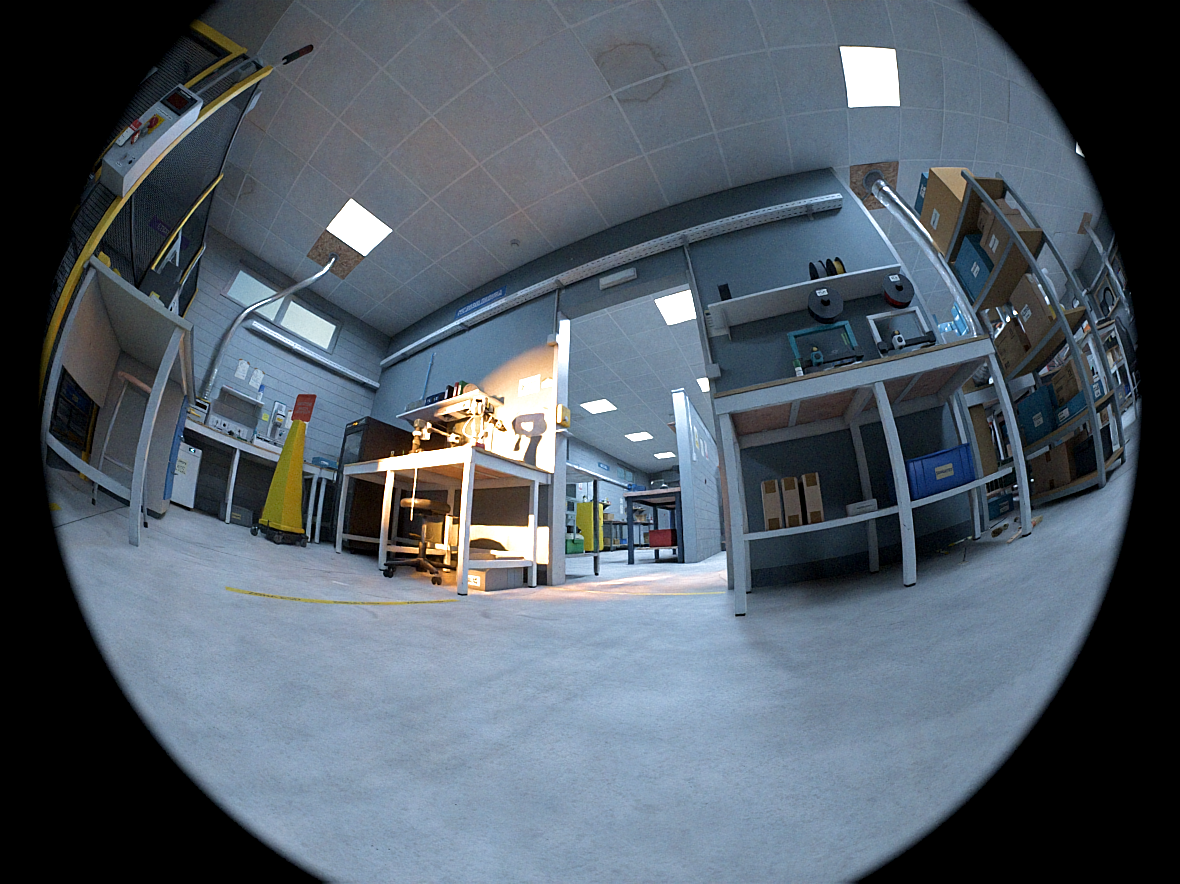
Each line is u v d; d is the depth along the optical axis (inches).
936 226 48.80
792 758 7.52
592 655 27.73
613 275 103.96
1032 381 34.46
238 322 91.32
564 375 106.07
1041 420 23.62
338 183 83.78
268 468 102.66
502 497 96.06
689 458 152.65
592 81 65.19
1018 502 37.50
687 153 86.18
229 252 86.76
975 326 45.74
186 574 15.33
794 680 15.92
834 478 57.24
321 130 62.35
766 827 3.56
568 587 76.72
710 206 97.83
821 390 42.74
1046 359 24.94
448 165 87.88
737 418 59.46
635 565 143.07
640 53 56.60
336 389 142.18
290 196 81.17
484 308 127.95
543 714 15.44
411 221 107.24
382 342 172.12
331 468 111.60
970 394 47.63
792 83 56.18
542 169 93.21
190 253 47.96
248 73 17.12
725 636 30.12
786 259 78.58
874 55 34.92
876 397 38.77
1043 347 22.34
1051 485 18.63
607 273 108.12
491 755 10.15
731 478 45.55
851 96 52.37
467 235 117.27
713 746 10.53
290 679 10.67
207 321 79.56
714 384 77.61
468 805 5.89
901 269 60.29
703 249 93.02
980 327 42.58
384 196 94.28
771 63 52.06
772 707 13.15
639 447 393.85
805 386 44.19
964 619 11.53
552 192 102.00
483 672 21.58
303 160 69.68
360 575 57.00
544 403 100.84
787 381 45.70
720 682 18.72
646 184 98.66
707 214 97.19
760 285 80.12
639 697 17.95
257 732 4.23
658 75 62.51
